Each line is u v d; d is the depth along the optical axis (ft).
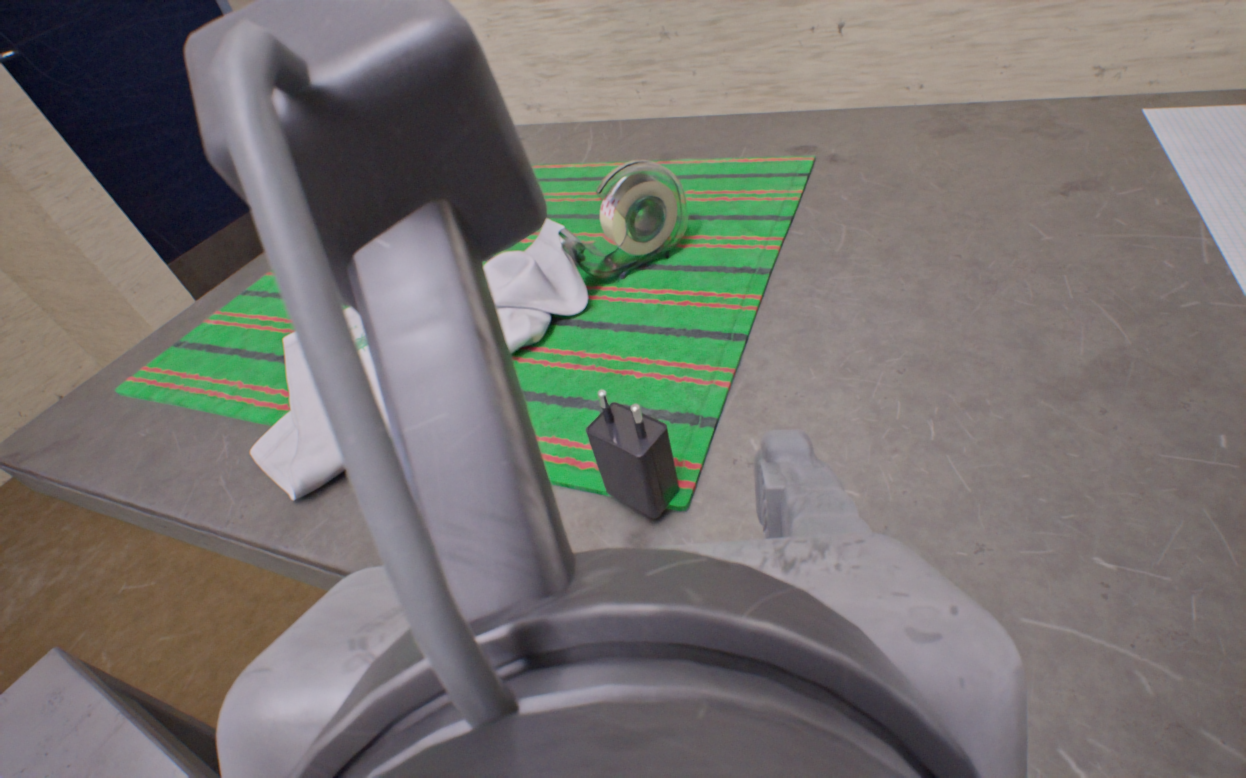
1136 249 1.238
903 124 1.873
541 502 0.171
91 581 4.716
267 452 1.236
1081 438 0.932
